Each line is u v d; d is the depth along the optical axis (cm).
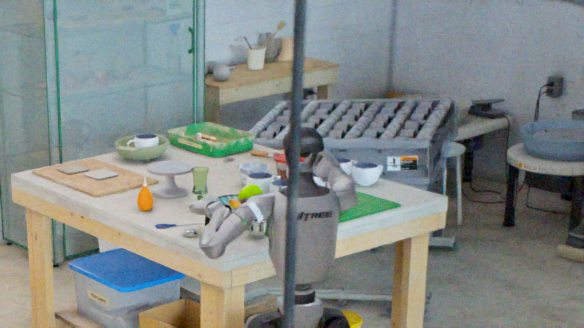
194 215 488.6
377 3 840.7
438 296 640.6
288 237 149.6
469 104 774.0
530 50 772.3
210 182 527.6
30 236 557.9
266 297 567.1
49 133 673.4
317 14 816.7
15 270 700.1
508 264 677.4
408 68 850.4
